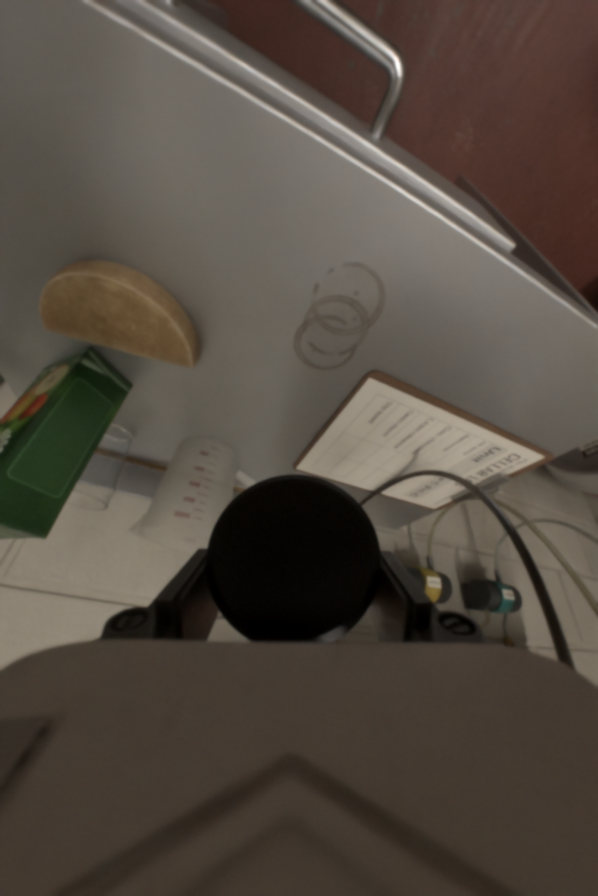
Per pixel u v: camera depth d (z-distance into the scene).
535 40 0.545
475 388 0.294
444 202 0.198
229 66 0.153
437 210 0.175
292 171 0.164
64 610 0.382
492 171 0.724
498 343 0.248
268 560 0.100
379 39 0.166
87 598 0.400
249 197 0.177
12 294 0.245
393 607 0.089
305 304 0.236
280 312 0.244
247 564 0.099
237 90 0.138
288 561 0.099
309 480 0.114
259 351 0.281
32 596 0.375
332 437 0.383
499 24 0.534
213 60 0.146
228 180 0.170
